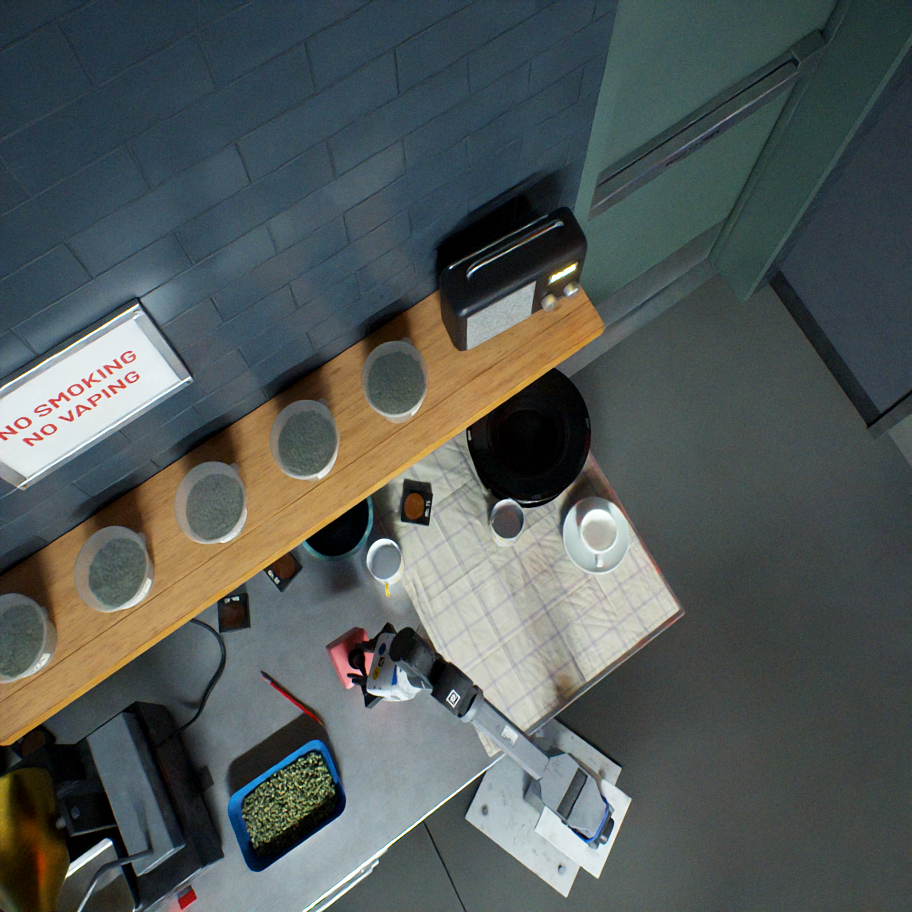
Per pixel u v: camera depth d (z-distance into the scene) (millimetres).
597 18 1093
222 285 1053
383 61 913
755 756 2563
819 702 2609
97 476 1233
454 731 1720
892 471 2824
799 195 2445
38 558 1294
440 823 2506
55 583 1283
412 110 1010
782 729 2585
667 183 2243
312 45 834
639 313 2985
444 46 954
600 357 2942
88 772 1535
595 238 2239
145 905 1472
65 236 834
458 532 1839
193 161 859
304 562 1820
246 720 1725
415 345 1398
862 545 2751
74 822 1342
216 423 1327
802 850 2487
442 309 1337
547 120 1216
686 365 2934
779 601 2698
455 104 1052
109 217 849
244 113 850
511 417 1881
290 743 1712
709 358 2942
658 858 2480
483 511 1852
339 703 1735
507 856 2481
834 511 2784
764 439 2856
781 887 2458
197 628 1778
